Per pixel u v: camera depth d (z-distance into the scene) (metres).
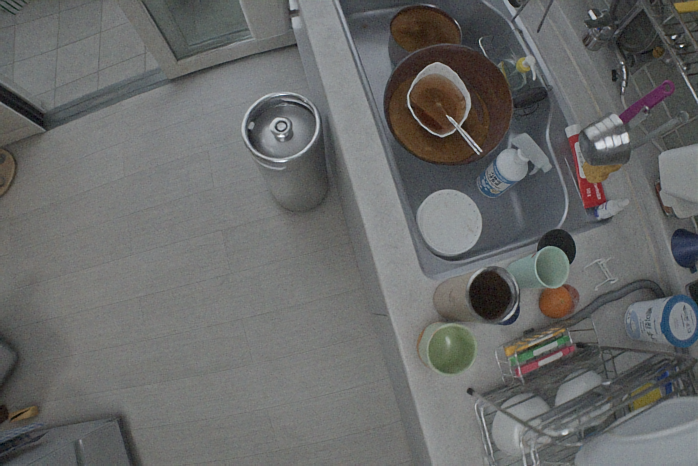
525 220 0.928
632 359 0.655
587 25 0.595
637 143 0.523
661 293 0.669
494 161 0.840
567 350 0.585
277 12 1.093
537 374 0.609
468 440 0.616
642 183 0.687
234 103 1.675
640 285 0.671
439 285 0.666
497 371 0.645
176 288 1.486
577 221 0.739
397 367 0.963
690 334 0.544
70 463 0.926
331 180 1.612
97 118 1.641
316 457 1.364
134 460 1.309
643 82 0.703
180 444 1.342
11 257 1.468
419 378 0.639
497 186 0.870
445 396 0.633
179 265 1.507
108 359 1.400
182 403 1.383
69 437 1.046
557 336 0.662
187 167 1.600
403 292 0.671
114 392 1.370
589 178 0.662
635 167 0.696
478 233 0.782
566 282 0.686
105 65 1.711
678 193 0.444
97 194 1.557
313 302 1.501
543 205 0.845
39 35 1.750
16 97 1.449
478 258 0.714
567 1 0.773
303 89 1.702
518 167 0.791
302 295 1.505
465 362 0.568
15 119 1.466
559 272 0.578
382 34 1.050
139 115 1.649
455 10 0.992
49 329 1.408
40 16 1.781
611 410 0.349
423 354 0.564
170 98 1.673
